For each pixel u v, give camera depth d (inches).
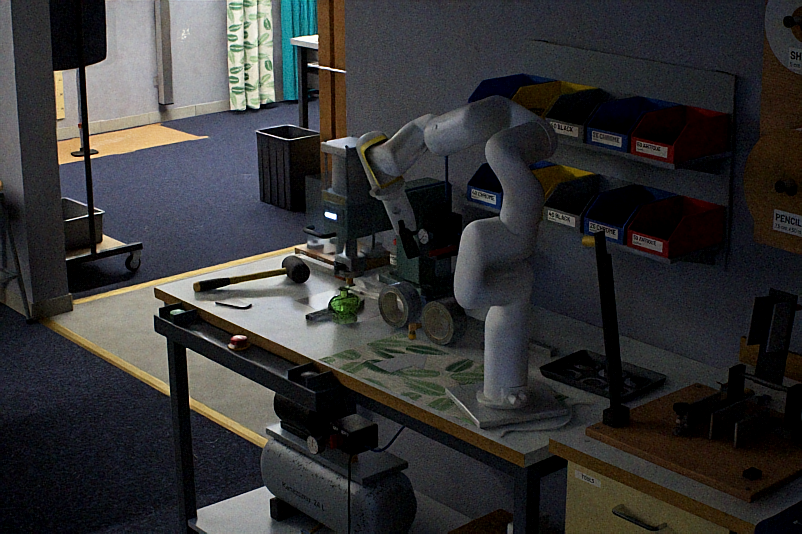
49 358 230.35
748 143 125.01
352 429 151.49
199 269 273.82
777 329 112.84
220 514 165.58
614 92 134.12
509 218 116.77
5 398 214.50
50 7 252.53
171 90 399.77
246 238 293.55
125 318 248.37
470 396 125.43
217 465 192.72
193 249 286.68
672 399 119.87
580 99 133.86
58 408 210.97
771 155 117.28
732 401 117.77
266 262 164.43
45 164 242.40
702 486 105.92
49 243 246.50
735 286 129.51
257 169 348.86
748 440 111.25
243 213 311.48
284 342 140.05
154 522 177.04
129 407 211.41
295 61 420.72
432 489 170.47
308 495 156.62
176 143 377.09
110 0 384.08
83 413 209.25
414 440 171.16
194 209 315.04
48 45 237.35
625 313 140.79
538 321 145.10
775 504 102.79
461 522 163.49
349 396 134.24
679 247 124.27
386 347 138.48
